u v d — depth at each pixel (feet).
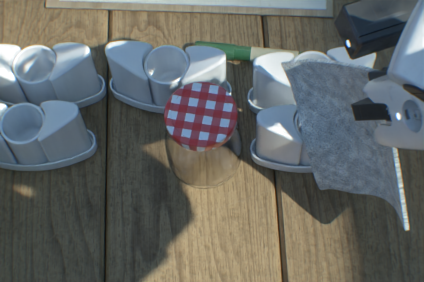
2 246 2.614
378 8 1.708
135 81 2.641
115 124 2.782
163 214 2.639
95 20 2.963
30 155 2.620
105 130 2.787
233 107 2.422
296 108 2.541
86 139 2.651
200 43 2.845
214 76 2.606
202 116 2.416
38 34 2.947
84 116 2.799
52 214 2.654
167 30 2.933
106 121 2.814
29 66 2.767
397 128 1.736
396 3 1.715
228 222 2.619
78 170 2.716
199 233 2.607
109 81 2.864
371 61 2.536
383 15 1.704
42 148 2.590
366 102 1.879
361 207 2.623
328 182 2.581
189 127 2.403
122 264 2.574
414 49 1.403
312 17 2.929
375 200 2.631
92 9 2.978
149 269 2.564
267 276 2.540
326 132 2.479
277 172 2.693
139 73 2.600
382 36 1.691
